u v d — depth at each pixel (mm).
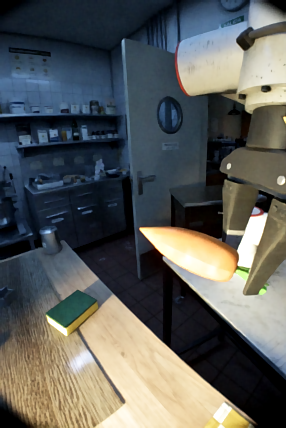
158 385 279
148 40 1948
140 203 1603
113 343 359
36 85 2106
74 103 2307
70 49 2220
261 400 799
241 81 124
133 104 1335
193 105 1685
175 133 1639
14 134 2104
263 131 123
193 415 231
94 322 410
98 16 1727
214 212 1254
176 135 1652
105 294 496
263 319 439
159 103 1458
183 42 221
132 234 2836
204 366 1026
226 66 200
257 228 563
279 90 104
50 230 683
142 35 2018
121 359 326
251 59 110
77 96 2452
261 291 159
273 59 96
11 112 1888
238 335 426
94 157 2832
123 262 2158
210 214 1257
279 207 116
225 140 4239
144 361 321
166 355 330
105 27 1946
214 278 169
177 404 248
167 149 1630
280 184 110
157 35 1864
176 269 674
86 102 2392
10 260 663
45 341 359
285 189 107
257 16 100
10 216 1848
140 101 1361
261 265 136
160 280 1830
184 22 1585
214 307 499
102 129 2806
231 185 175
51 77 2184
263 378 905
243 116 5377
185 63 222
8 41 1778
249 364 997
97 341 364
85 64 2395
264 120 121
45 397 256
